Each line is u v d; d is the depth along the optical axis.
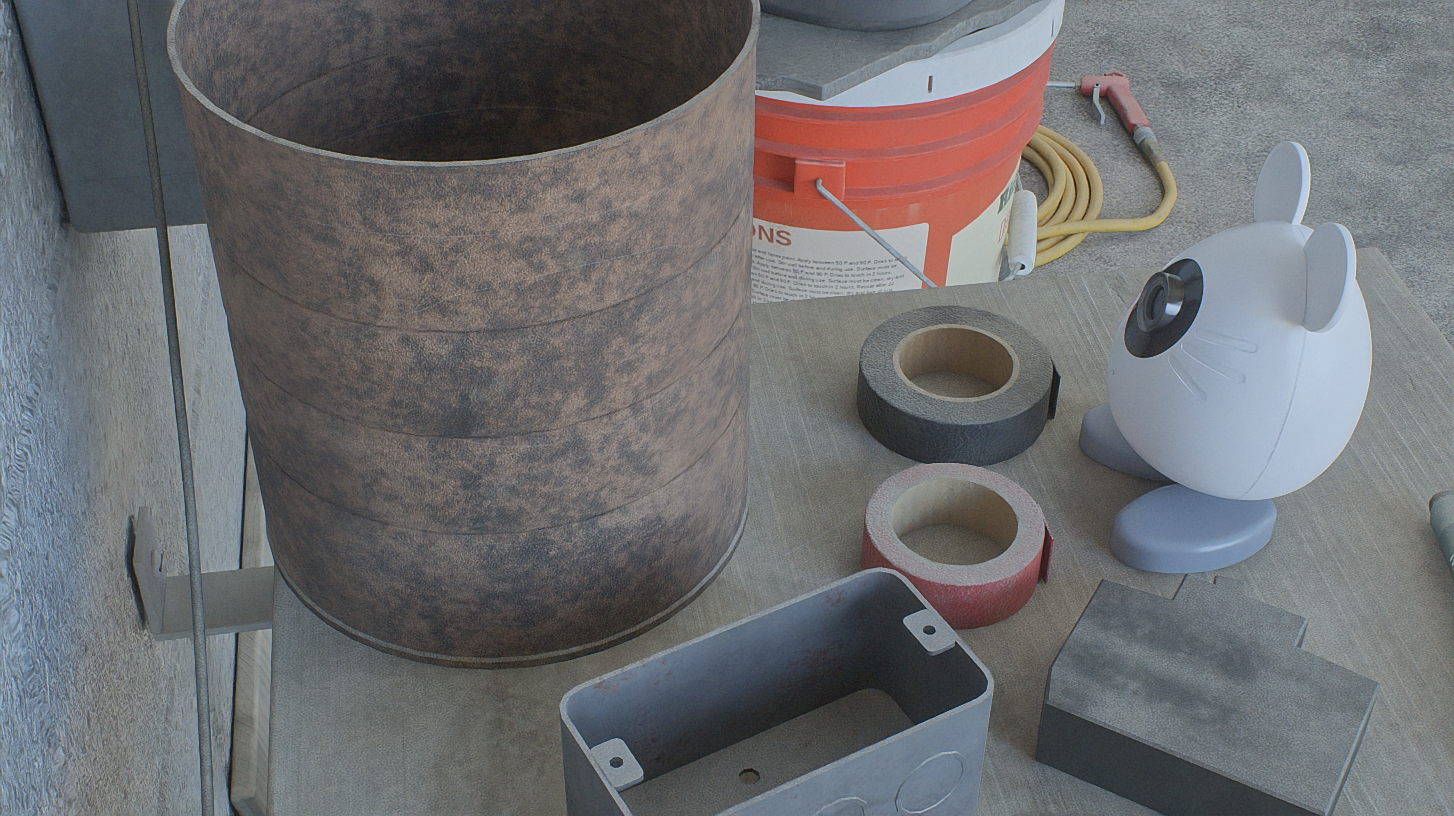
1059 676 0.511
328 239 0.457
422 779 0.514
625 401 0.500
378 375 0.481
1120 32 2.713
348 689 0.539
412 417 0.488
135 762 0.651
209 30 0.516
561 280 0.465
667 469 0.525
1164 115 2.536
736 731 0.520
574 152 0.443
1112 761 0.505
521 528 0.514
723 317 0.518
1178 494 0.589
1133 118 2.483
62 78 0.586
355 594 0.541
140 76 0.564
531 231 0.453
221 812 0.825
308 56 0.560
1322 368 0.537
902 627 0.516
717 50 0.544
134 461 0.704
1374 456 0.621
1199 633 0.524
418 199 0.444
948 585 0.548
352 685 0.540
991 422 0.604
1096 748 0.505
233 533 0.951
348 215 0.450
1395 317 0.680
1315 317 0.528
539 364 0.479
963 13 1.184
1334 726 0.499
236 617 0.693
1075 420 0.634
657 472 0.523
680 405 0.516
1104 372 0.654
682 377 0.512
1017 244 1.360
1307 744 0.494
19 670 0.515
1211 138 2.492
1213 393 0.541
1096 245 2.298
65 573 0.572
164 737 0.718
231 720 0.881
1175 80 2.608
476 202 0.445
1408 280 2.248
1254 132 2.504
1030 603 0.568
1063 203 2.343
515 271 0.459
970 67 1.180
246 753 0.862
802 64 1.133
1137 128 2.475
